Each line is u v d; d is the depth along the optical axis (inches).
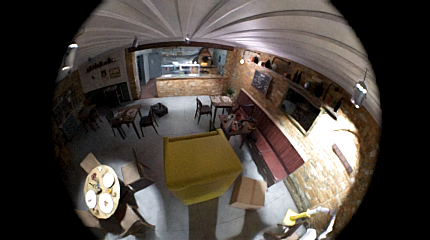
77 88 69.87
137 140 99.09
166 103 164.27
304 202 54.63
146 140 102.10
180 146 45.72
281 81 85.06
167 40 117.38
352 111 25.17
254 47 109.36
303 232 35.98
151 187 66.64
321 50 20.14
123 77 126.45
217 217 58.26
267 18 19.14
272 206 65.00
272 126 97.29
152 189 65.61
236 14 24.28
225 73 184.58
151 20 27.65
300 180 68.85
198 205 64.21
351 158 25.20
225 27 45.17
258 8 15.61
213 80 187.36
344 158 30.69
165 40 116.28
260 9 15.83
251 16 22.81
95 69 86.74
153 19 25.37
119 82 128.05
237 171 41.24
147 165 80.87
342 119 33.74
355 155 22.31
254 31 40.45
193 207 62.30
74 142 55.72
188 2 15.49
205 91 198.06
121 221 26.74
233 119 104.07
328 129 45.26
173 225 47.67
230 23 37.01
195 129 127.87
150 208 52.90
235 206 64.49
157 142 103.40
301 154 64.29
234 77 177.31
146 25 33.60
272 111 102.74
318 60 35.73
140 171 54.77
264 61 101.69
